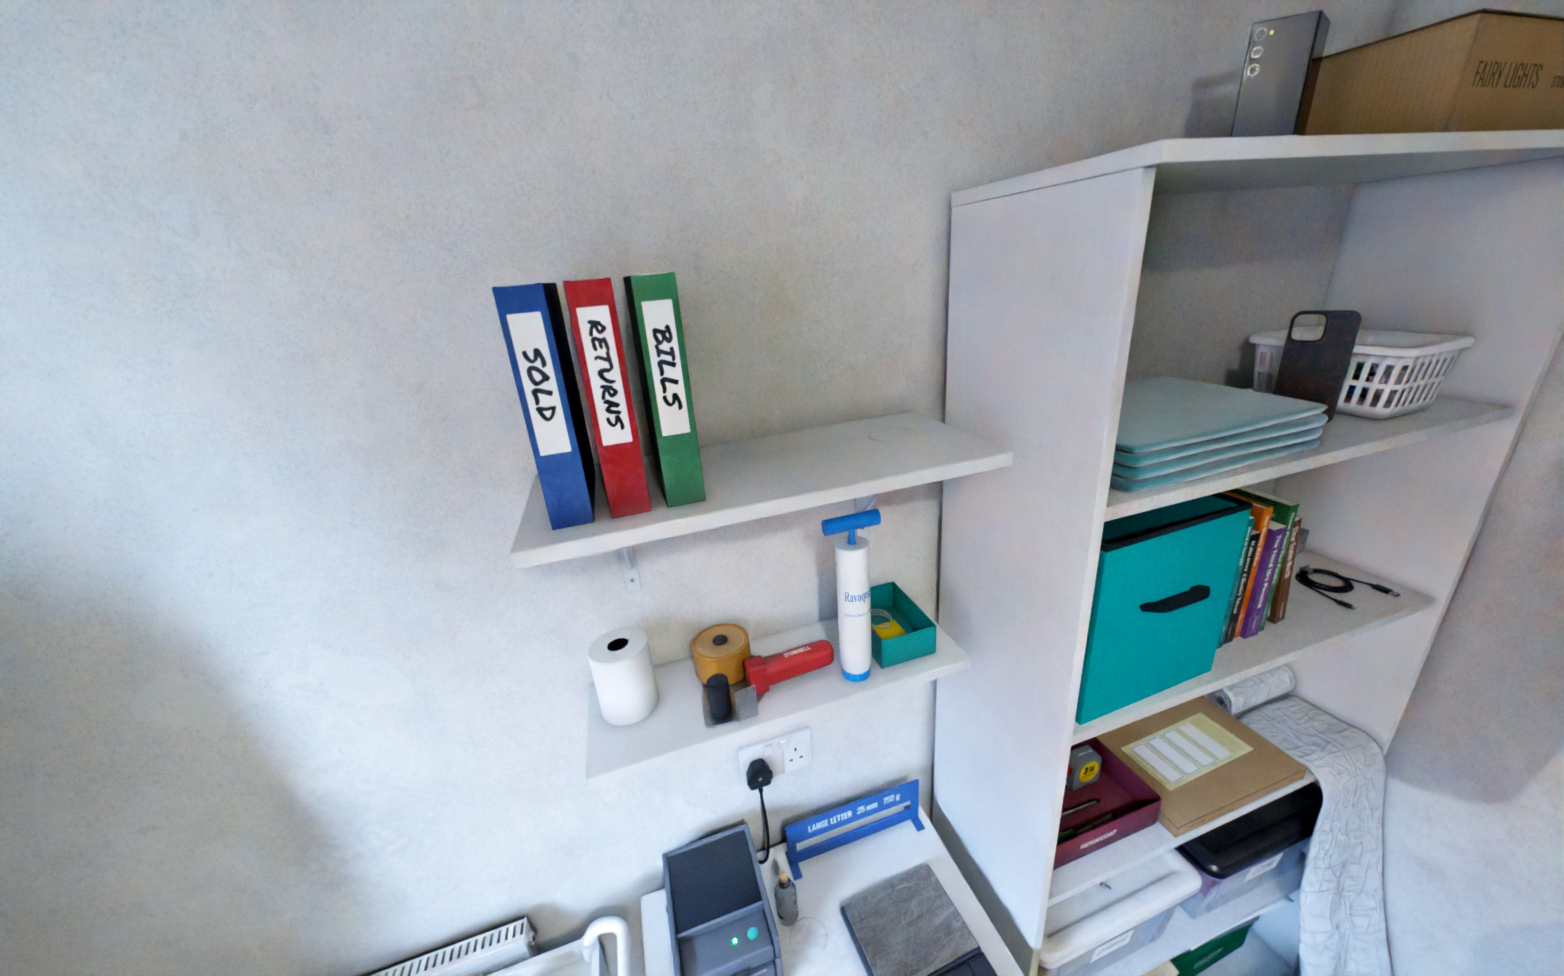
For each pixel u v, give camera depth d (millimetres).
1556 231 841
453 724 860
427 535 760
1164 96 898
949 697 1097
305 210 612
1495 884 1062
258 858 831
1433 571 1041
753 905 917
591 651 806
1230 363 1102
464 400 721
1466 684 1052
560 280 712
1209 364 1085
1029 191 673
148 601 683
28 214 548
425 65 605
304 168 601
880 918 971
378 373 682
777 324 819
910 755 1219
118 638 685
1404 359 851
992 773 991
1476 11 655
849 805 1096
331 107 592
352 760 828
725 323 794
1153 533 748
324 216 619
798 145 749
